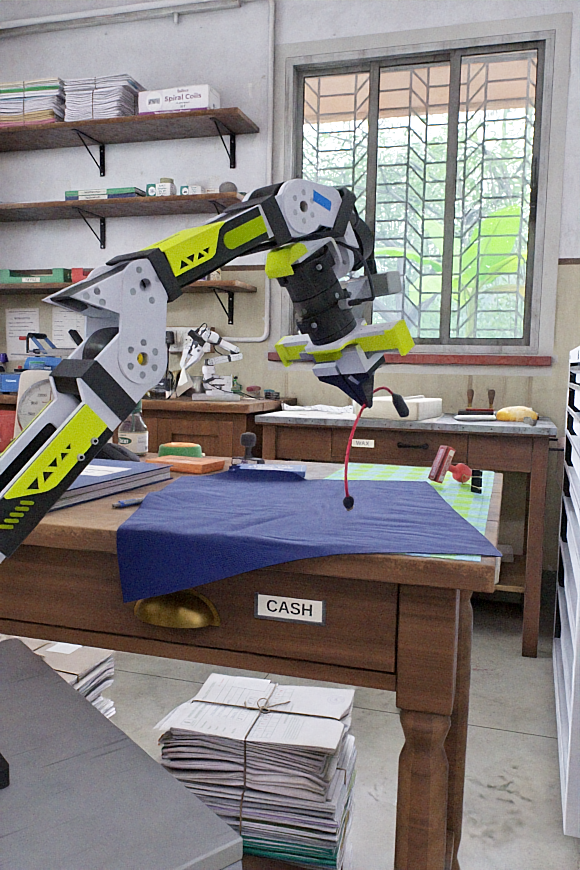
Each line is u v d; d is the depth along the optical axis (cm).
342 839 120.3
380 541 73.4
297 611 76.1
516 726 192.3
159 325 64.3
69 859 46.5
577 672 144.0
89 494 93.1
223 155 311.9
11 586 86.4
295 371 311.5
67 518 82.3
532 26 272.4
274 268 77.8
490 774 169.2
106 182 328.9
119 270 64.8
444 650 71.6
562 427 282.6
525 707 203.2
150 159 321.8
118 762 57.8
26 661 76.9
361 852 141.1
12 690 70.0
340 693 131.5
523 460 234.1
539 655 240.5
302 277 77.3
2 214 327.7
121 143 325.0
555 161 274.4
